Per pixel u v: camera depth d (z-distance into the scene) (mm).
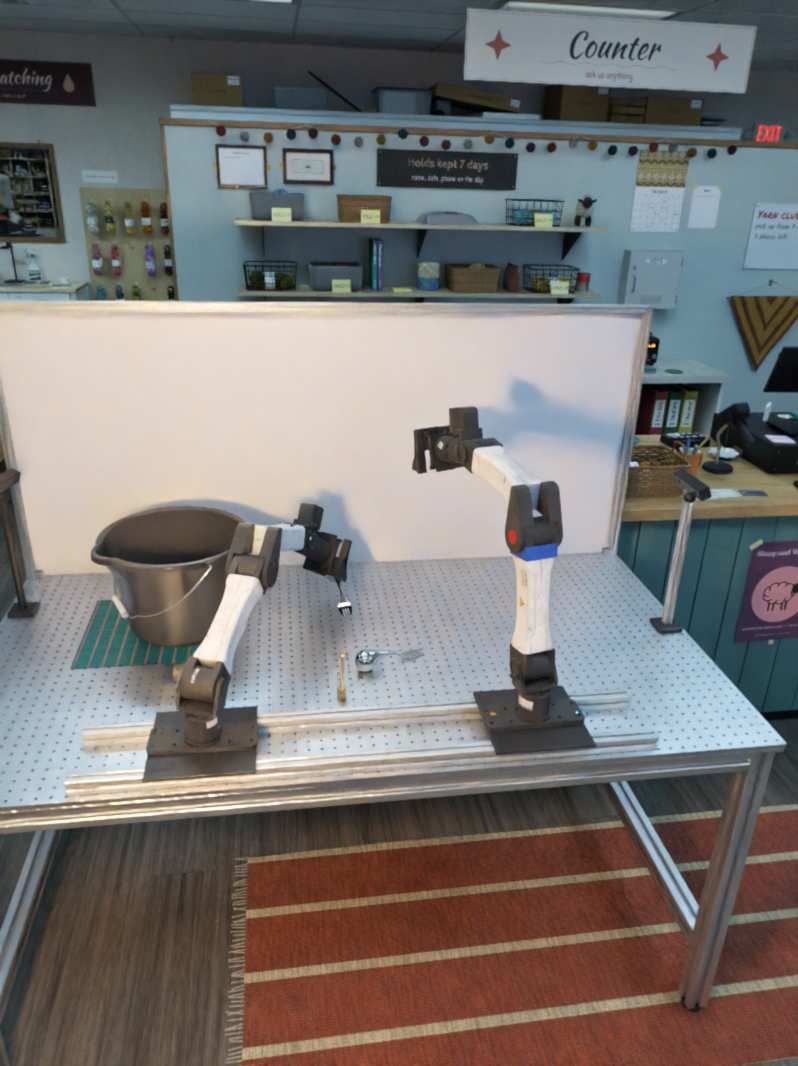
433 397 2131
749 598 2708
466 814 2525
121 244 7316
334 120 6599
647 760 1567
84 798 1411
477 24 3851
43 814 1419
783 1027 1909
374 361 2069
